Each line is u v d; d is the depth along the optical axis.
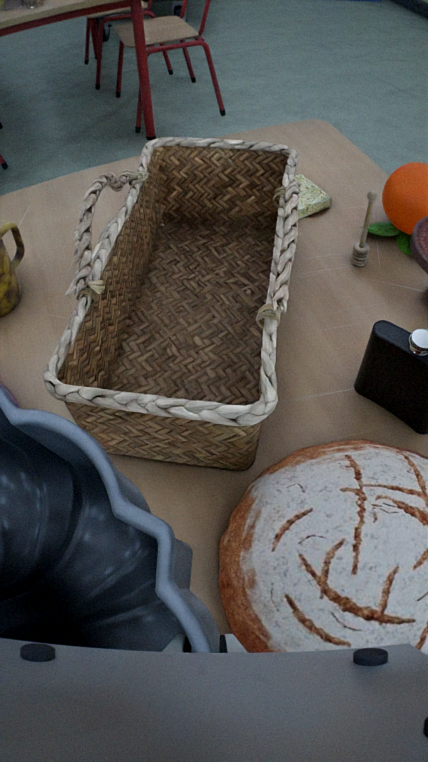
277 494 0.397
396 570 0.338
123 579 0.265
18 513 0.296
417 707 0.057
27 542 0.286
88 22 2.337
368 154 1.919
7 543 0.287
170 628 0.253
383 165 1.874
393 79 2.367
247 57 2.511
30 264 0.664
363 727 0.053
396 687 0.066
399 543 0.348
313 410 0.528
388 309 0.603
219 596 0.425
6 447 0.282
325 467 0.402
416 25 2.966
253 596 0.358
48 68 2.554
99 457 0.192
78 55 2.642
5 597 0.241
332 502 0.375
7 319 0.609
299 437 0.511
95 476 0.265
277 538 0.371
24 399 0.543
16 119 2.196
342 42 2.677
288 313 0.602
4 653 0.078
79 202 0.737
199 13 3.028
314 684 0.070
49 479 0.284
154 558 0.259
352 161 0.786
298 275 0.637
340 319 0.596
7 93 2.392
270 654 0.087
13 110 2.258
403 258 0.654
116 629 0.255
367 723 0.054
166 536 0.176
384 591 0.331
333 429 0.515
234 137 0.831
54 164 1.929
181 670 0.077
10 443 0.273
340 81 2.328
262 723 0.056
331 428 0.515
